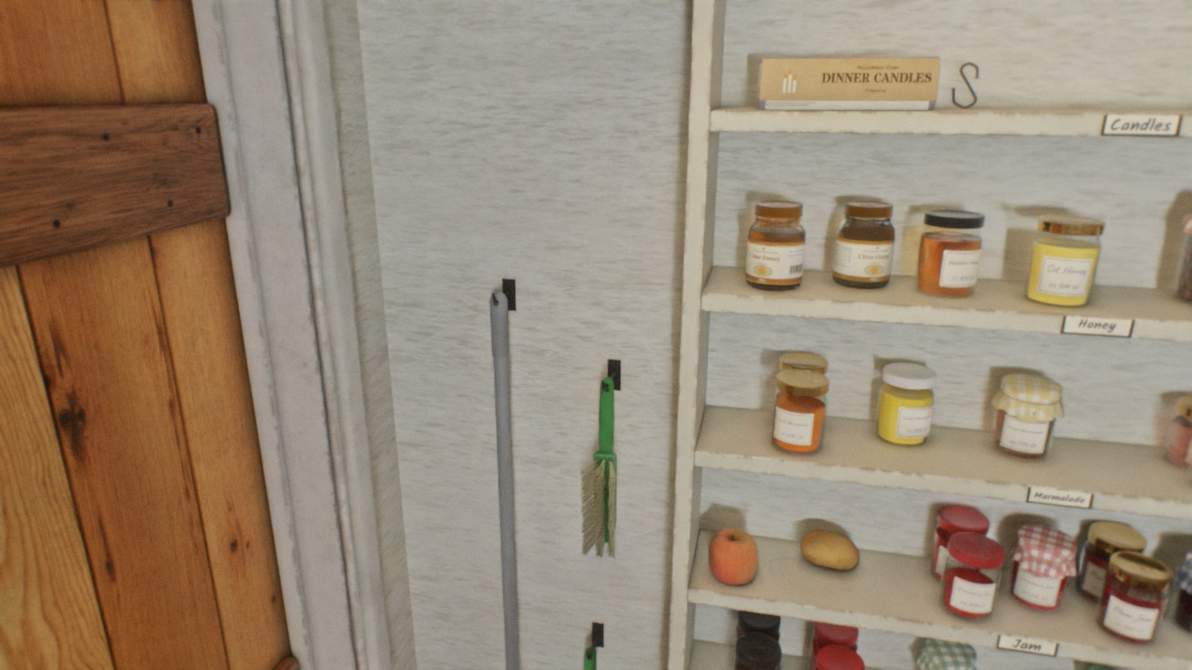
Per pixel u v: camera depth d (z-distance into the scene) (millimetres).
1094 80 930
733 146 1052
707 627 1305
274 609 1205
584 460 1260
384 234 1217
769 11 990
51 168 754
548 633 1388
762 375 1144
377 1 1105
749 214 1075
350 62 1107
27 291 765
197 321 996
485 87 1107
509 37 1077
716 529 1242
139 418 914
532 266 1175
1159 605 961
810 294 951
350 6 1097
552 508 1303
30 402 776
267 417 1114
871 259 957
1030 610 1050
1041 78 943
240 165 1003
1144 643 988
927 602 1067
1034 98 951
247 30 950
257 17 942
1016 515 1120
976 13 937
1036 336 1037
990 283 1005
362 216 1171
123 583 909
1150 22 900
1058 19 920
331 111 1037
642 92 1058
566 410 1239
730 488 1214
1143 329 853
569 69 1071
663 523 1262
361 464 1185
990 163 985
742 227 1083
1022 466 984
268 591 1186
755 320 1120
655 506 1255
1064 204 980
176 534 987
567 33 1057
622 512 1273
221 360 1045
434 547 1388
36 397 782
